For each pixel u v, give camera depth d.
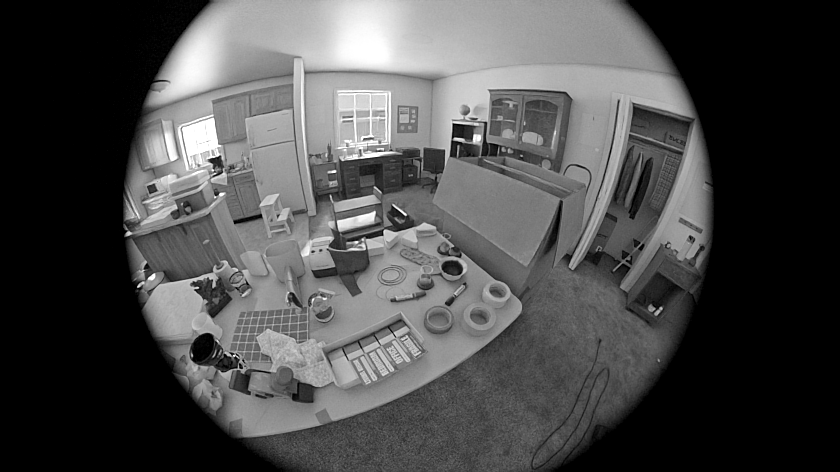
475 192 0.784
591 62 1.027
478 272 0.788
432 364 0.422
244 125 1.894
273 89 1.935
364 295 0.653
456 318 0.576
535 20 0.791
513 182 0.639
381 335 0.453
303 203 2.624
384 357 0.389
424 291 0.667
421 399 0.719
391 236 0.948
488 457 0.356
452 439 0.481
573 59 1.151
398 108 3.507
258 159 1.961
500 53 1.645
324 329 0.492
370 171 3.775
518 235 0.601
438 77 3.305
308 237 2.139
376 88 3.081
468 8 0.866
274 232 2.152
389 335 0.456
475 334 0.502
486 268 0.869
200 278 0.464
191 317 0.294
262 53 1.146
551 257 0.822
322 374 0.336
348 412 0.265
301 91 1.887
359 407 0.284
